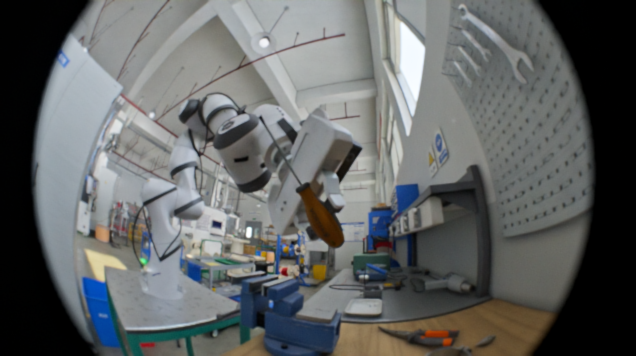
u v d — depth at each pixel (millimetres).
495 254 330
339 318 294
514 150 252
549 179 114
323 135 199
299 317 281
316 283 3794
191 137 543
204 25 2229
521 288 142
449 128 718
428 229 1134
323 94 3909
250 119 310
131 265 1691
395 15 1220
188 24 1732
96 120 395
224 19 1853
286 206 260
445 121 751
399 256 2307
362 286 868
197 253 2537
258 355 213
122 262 1548
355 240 6424
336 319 283
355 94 3737
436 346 180
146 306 210
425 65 820
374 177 8843
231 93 4229
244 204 13049
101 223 2012
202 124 544
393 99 2063
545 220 117
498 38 150
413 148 1494
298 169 239
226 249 10389
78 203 322
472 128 501
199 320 280
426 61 786
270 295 292
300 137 241
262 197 12592
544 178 133
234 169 336
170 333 182
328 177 206
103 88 392
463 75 402
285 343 257
